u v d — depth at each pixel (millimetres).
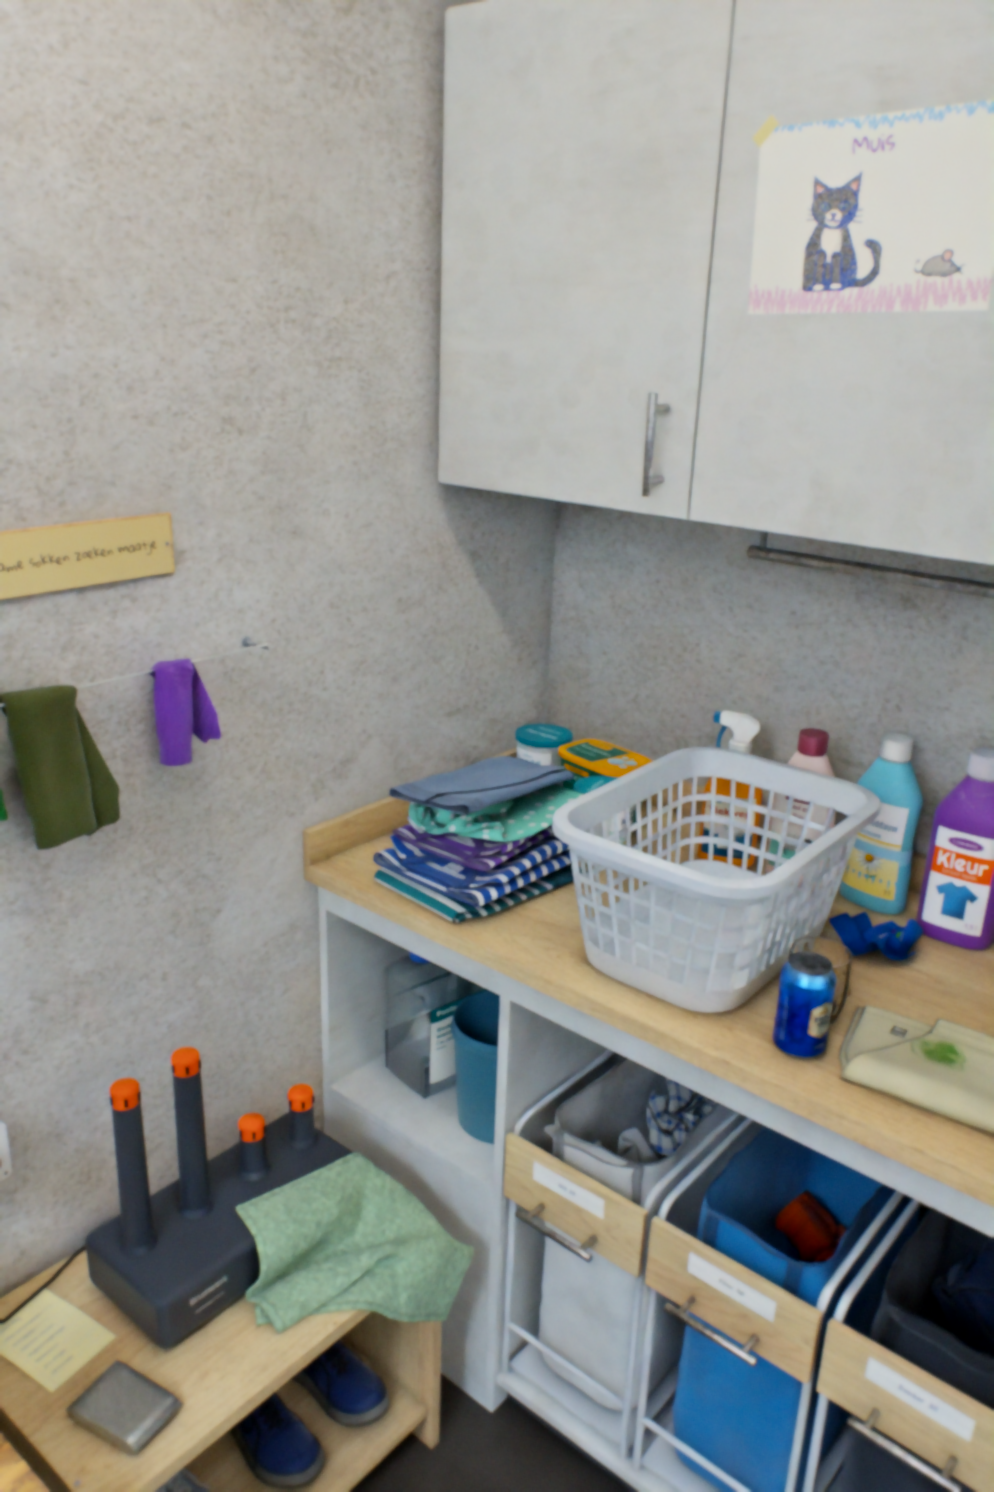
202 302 1492
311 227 1593
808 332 1422
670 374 1558
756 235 1434
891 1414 1420
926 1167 1273
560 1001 1580
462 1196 1877
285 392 1628
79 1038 1633
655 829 2059
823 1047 1419
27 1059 1575
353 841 1943
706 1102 2077
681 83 1449
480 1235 1871
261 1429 1773
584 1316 1829
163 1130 1799
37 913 1530
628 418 1617
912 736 1832
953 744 1792
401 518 1866
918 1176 1317
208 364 1522
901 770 1720
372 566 1843
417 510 1890
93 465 1432
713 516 1569
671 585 2052
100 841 1578
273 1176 1734
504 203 1663
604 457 1659
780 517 1506
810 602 1888
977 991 1583
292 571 1719
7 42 1235
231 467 1590
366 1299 1637
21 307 1316
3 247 1285
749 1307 1527
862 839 1780
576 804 1590
